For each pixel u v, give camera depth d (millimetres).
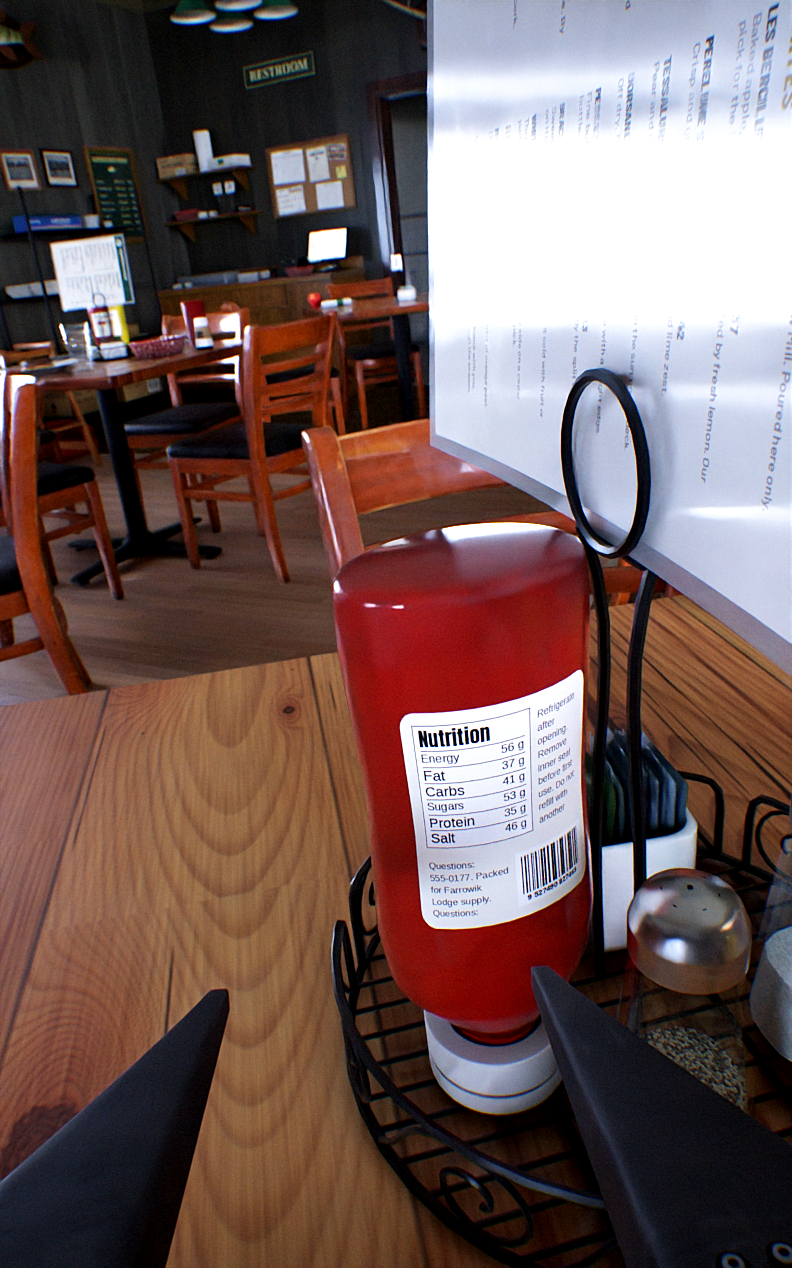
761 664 544
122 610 2898
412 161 9079
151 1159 135
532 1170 264
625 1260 126
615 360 227
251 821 447
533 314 274
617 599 2290
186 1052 167
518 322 286
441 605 201
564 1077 163
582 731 237
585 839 252
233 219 6963
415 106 8845
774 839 392
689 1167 126
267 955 358
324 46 6108
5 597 1860
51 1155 137
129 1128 143
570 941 256
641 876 271
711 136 175
